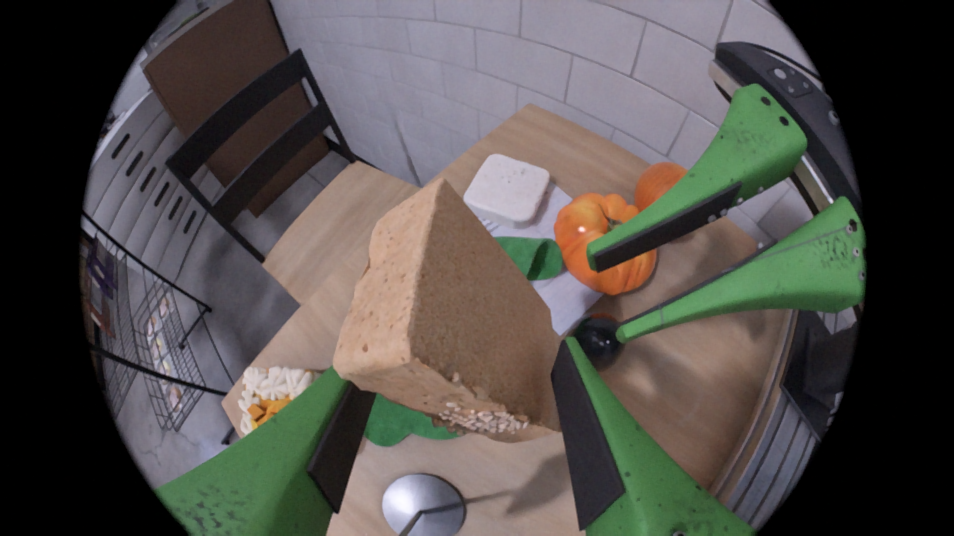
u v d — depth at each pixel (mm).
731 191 66
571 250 264
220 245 1274
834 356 131
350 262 312
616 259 88
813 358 165
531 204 311
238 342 1019
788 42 135
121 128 618
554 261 283
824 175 51
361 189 751
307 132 633
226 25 632
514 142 389
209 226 1351
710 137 329
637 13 269
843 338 125
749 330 247
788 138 55
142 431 733
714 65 84
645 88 354
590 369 75
